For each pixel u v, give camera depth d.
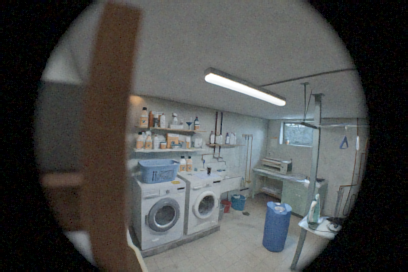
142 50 0.921
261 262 1.719
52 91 0.155
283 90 1.532
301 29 0.600
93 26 0.650
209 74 1.155
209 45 0.836
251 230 2.452
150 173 1.856
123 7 0.119
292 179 2.969
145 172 1.849
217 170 3.165
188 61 1.058
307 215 1.401
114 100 0.122
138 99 2.224
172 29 0.705
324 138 3.051
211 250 1.953
